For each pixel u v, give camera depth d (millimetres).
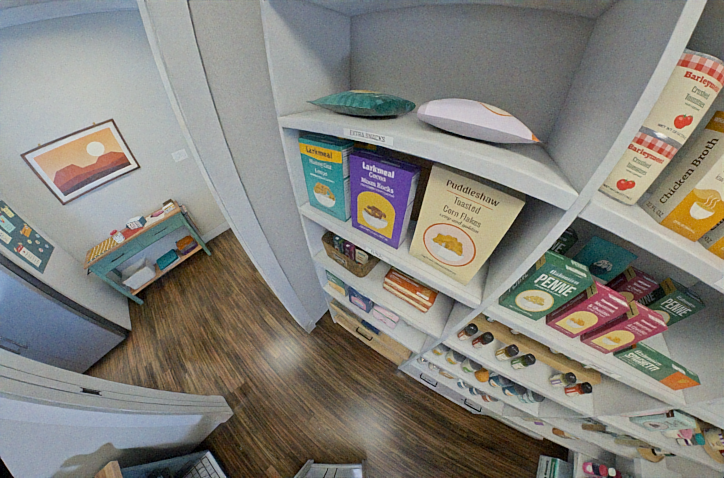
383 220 547
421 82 523
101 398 324
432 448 946
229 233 2592
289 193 854
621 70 132
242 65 439
